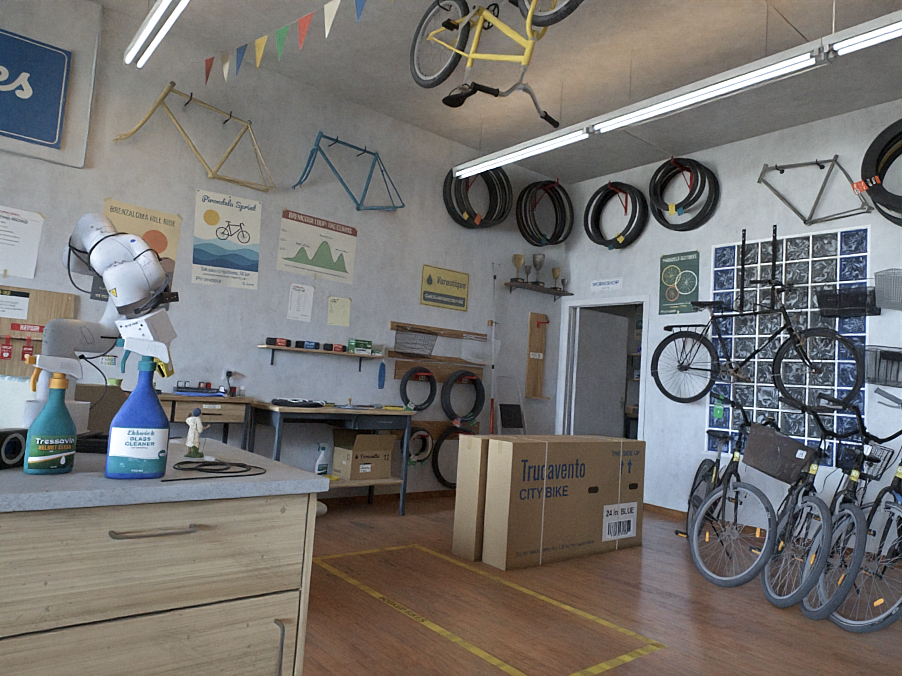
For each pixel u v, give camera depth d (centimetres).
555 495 407.8
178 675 119.7
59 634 107.6
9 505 100.9
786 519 374.9
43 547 106.4
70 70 415.3
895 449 459.5
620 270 663.8
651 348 625.4
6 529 103.2
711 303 544.8
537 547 396.2
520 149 511.1
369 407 536.2
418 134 596.1
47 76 405.8
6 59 392.1
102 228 146.5
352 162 550.0
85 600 110.2
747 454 381.6
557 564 400.3
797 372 482.7
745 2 377.1
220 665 124.7
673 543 480.1
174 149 456.0
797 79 461.7
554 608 319.2
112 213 429.5
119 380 403.6
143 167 442.6
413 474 585.6
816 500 346.9
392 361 572.9
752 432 383.6
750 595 363.1
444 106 547.1
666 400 606.8
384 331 568.0
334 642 260.7
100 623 112.1
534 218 652.9
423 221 598.1
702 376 542.3
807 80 462.1
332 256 535.8
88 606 110.4
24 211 397.8
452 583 348.0
